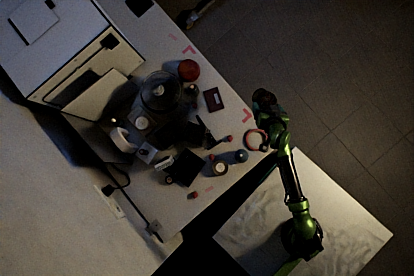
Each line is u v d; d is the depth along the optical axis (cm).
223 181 153.8
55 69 123.9
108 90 142.5
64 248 93.0
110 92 145.2
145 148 151.7
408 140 219.0
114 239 120.7
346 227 160.3
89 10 124.4
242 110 155.5
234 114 155.8
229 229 166.0
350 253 159.1
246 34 236.1
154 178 157.3
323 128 225.2
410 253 213.2
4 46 126.8
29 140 120.3
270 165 226.9
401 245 214.1
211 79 158.3
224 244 165.7
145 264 127.0
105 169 163.4
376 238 158.5
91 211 121.2
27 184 100.0
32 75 124.6
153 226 155.2
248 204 166.0
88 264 97.0
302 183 164.1
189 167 150.9
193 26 240.7
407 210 215.4
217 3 240.2
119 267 110.0
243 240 164.9
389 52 224.7
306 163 164.7
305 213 107.6
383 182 218.4
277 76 231.4
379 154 220.1
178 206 155.0
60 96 138.3
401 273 212.8
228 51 236.5
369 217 159.6
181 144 157.3
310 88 228.3
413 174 216.8
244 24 236.9
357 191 219.6
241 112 155.5
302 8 233.4
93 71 139.8
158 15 163.7
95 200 130.2
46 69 124.2
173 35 162.0
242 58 235.0
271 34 234.2
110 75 133.1
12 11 127.7
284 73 231.0
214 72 158.4
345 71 226.8
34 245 83.9
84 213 116.0
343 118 224.4
